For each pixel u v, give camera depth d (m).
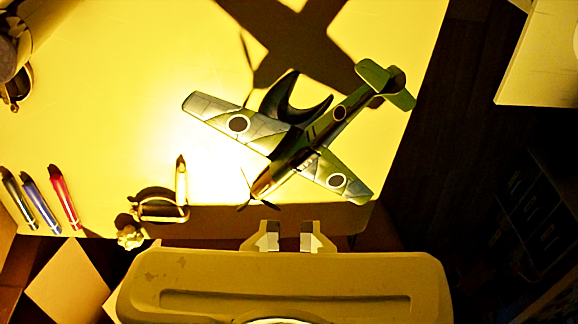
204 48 0.378
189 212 0.543
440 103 1.393
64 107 0.404
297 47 0.390
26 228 0.555
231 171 0.509
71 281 0.661
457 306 3.046
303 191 0.554
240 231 0.608
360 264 0.217
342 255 0.225
